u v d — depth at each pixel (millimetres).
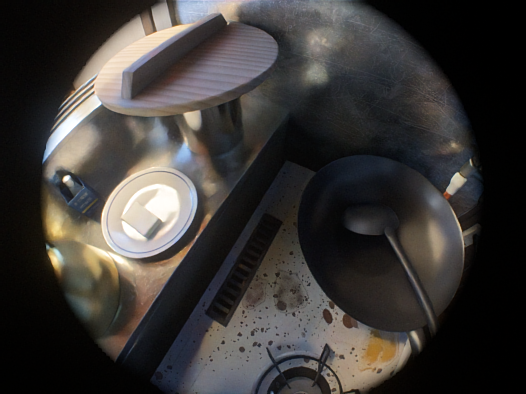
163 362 327
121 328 269
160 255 329
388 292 342
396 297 330
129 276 310
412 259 376
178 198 375
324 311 378
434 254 358
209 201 382
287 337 356
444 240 355
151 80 261
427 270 348
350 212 385
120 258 324
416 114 359
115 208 354
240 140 450
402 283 351
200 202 380
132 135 436
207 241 405
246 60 288
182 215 353
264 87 498
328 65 377
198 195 388
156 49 258
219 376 321
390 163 417
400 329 259
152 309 299
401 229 416
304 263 426
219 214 390
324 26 319
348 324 365
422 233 390
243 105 526
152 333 341
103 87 264
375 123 426
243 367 330
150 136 470
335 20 302
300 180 533
